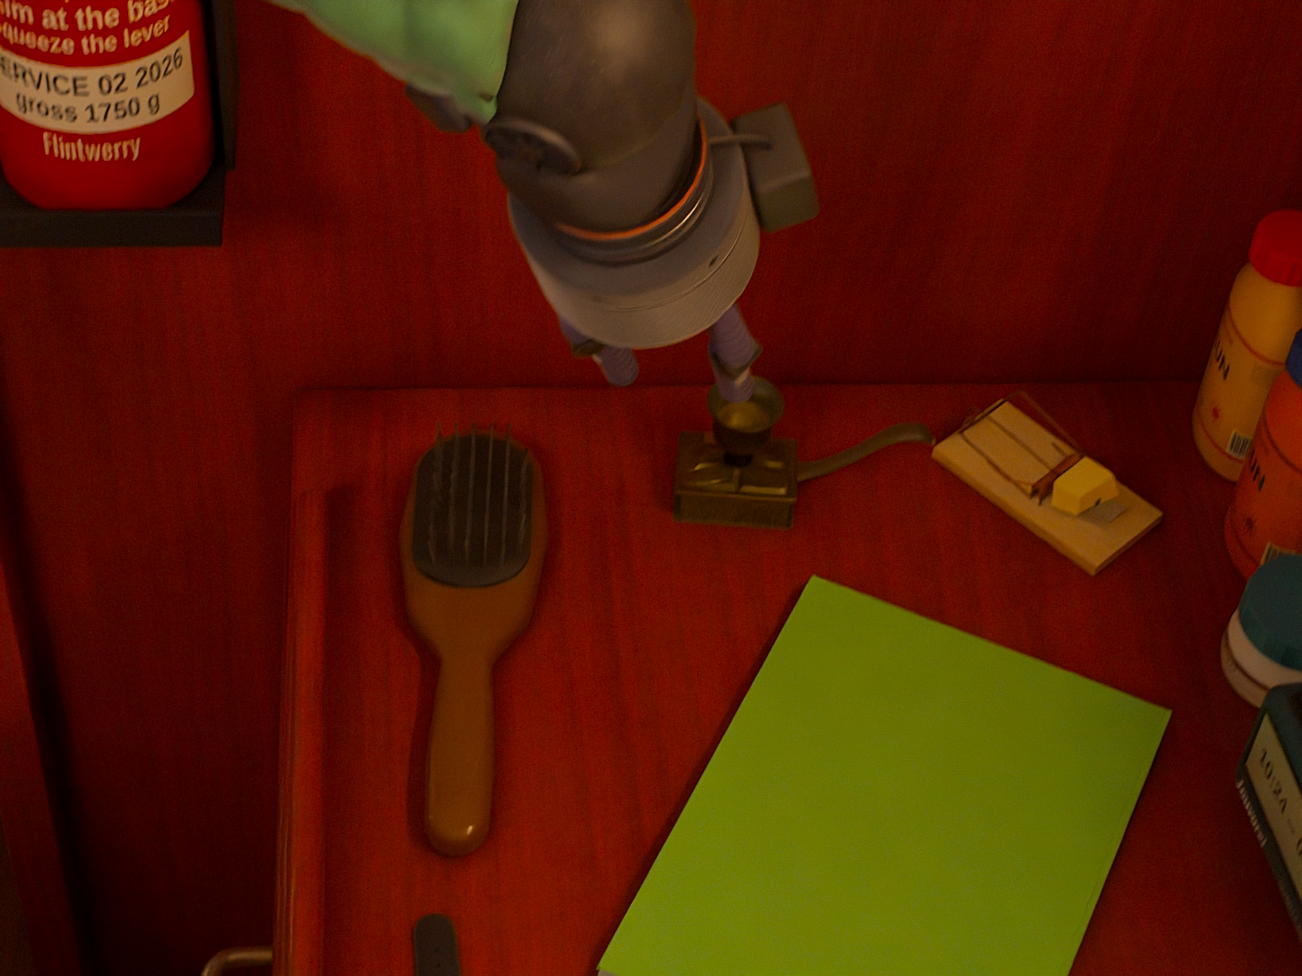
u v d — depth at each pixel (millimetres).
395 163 1122
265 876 1531
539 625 1130
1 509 1250
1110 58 1107
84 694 1387
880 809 1061
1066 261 1196
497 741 1086
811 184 884
